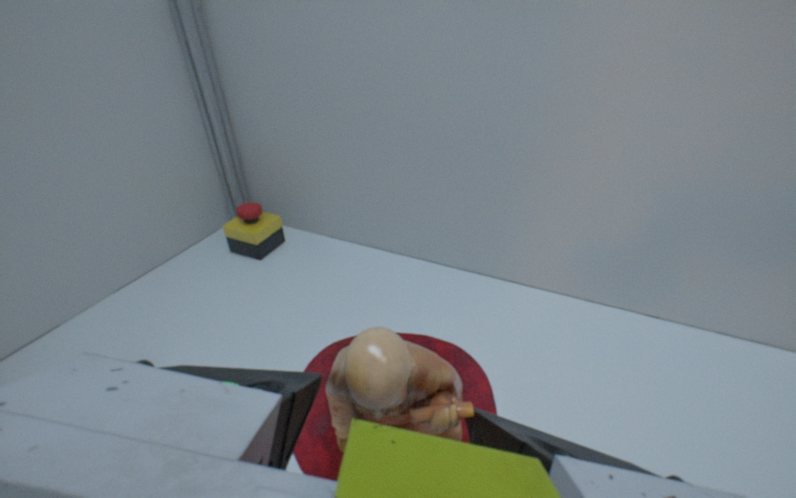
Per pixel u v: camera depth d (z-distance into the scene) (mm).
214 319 447
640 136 366
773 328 418
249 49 487
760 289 400
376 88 448
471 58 388
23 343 403
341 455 158
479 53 382
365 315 459
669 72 330
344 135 503
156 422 54
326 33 435
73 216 420
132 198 481
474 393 174
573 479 63
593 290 482
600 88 357
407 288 508
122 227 477
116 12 414
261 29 465
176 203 546
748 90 316
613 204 412
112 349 403
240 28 476
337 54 443
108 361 67
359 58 435
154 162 498
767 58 301
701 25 305
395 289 506
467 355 185
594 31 335
